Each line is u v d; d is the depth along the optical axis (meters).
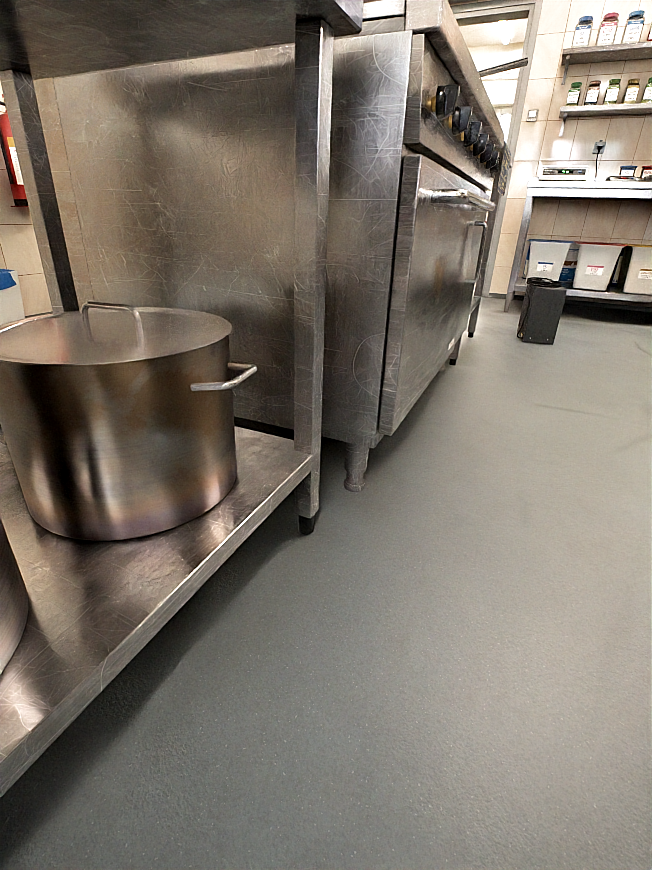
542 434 1.400
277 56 0.736
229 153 0.837
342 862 0.452
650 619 0.747
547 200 3.500
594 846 0.468
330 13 0.534
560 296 2.329
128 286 1.074
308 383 0.767
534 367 2.055
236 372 1.038
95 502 0.561
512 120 3.389
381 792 0.510
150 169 0.922
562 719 0.591
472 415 1.522
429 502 1.044
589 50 2.867
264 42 0.631
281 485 0.731
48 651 0.442
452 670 0.654
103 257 1.071
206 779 0.517
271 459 0.806
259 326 0.962
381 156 0.731
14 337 0.574
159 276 1.022
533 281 2.405
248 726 0.573
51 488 0.558
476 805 0.500
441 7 0.623
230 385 0.557
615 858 0.459
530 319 2.416
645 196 2.721
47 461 0.539
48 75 0.805
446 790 0.513
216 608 0.746
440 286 1.085
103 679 0.439
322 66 0.571
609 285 3.393
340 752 0.548
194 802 0.496
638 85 3.022
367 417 0.938
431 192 0.813
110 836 0.465
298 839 0.468
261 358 0.993
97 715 0.580
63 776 0.514
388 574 0.829
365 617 0.737
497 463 1.223
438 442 1.329
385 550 0.889
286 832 0.474
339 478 1.130
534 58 3.194
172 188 0.918
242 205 0.868
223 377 0.626
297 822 0.482
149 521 0.594
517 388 1.785
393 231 0.770
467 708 0.602
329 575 0.822
